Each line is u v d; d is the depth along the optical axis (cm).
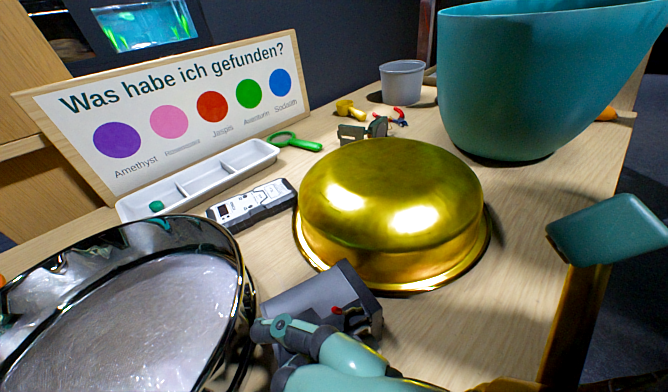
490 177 44.8
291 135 67.9
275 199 43.3
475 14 52.1
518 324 25.9
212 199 49.8
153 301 33.1
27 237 52.3
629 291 95.8
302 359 13.9
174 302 32.6
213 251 38.3
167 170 56.0
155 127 51.5
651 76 249.3
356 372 10.8
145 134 50.8
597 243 8.2
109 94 45.0
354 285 24.4
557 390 7.8
